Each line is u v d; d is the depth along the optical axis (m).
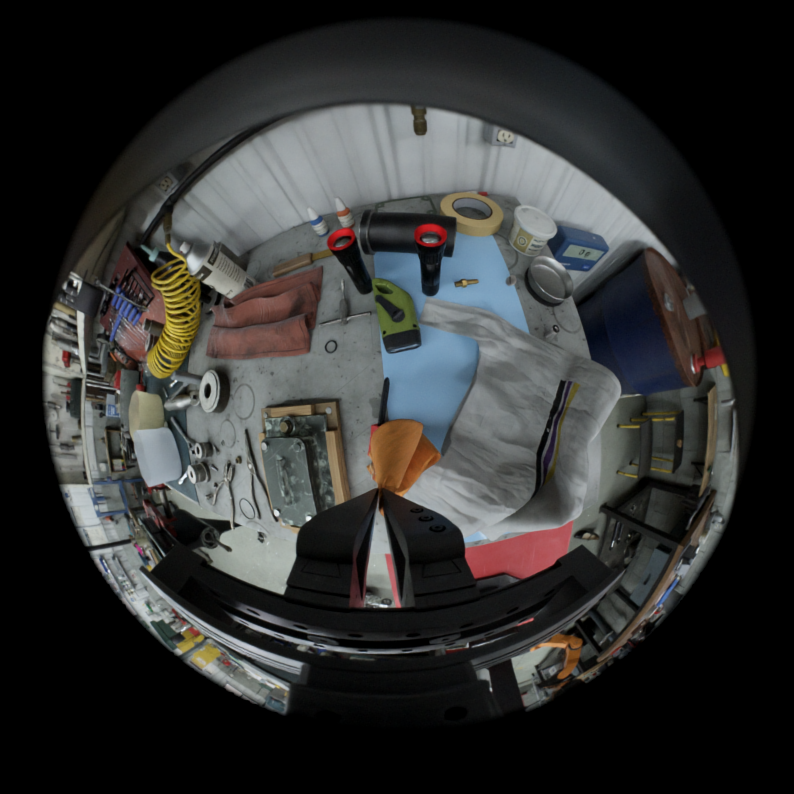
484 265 0.311
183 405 0.321
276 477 0.241
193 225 0.251
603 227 0.359
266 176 0.239
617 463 0.900
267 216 0.348
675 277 0.257
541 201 0.352
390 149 0.246
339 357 0.314
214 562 1.104
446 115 0.165
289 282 0.351
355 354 0.312
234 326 0.349
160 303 0.291
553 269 0.281
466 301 0.304
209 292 0.398
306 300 0.329
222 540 1.151
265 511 0.286
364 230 0.266
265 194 0.284
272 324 0.316
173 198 0.126
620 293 0.454
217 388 0.306
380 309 0.286
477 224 0.300
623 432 0.933
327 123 0.164
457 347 0.294
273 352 0.329
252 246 0.425
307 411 0.281
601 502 0.868
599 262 0.550
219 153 0.110
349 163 0.271
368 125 0.186
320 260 0.355
